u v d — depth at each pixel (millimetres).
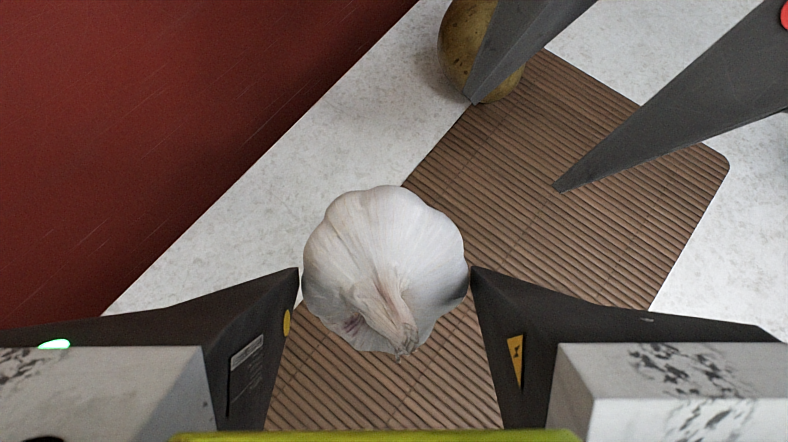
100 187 349
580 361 55
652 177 330
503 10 79
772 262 311
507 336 83
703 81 64
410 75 362
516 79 311
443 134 344
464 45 303
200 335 65
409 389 277
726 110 63
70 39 257
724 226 320
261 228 315
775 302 302
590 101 353
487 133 342
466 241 311
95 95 293
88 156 321
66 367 55
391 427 269
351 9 464
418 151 338
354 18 480
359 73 362
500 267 305
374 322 96
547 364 63
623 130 72
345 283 101
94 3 255
